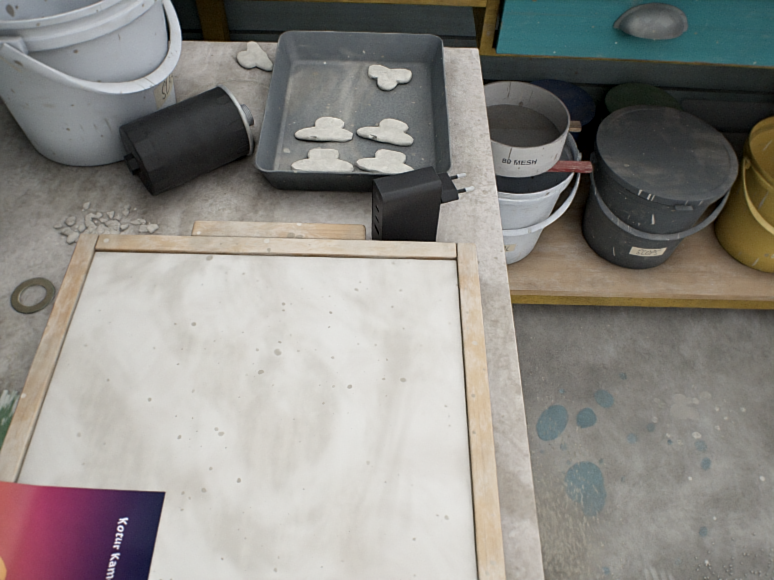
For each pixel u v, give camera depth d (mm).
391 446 485
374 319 552
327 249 591
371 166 707
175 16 723
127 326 541
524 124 1302
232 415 496
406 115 768
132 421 491
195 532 444
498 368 574
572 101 1546
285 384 513
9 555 429
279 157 720
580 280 1422
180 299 559
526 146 1263
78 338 533
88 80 617
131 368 518
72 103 632
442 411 503
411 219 609
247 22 1532
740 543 1219
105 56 608
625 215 1319
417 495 464
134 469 469
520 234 1321
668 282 1425
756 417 1378
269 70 817
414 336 543
